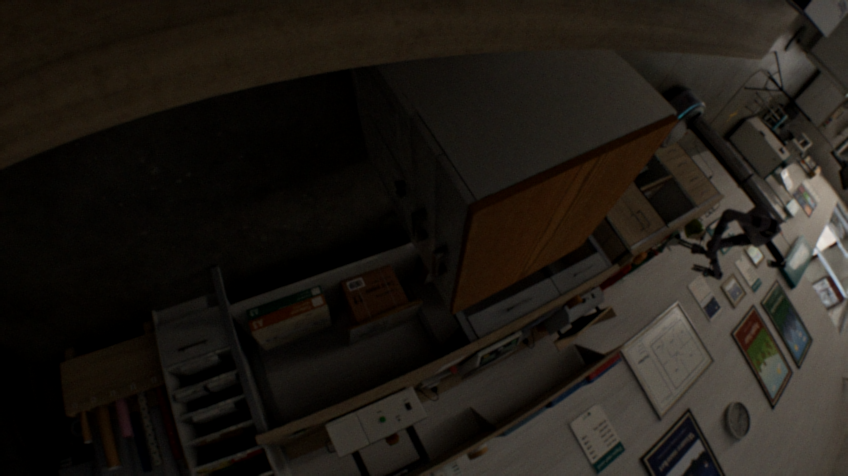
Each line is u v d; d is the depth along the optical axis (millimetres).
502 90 813
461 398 2224
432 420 2119
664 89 2454
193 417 1532
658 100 818
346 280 2050
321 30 138
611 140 753
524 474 2025
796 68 3978
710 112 3509
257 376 2039
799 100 5555
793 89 5073
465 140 745
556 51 887
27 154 102
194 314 1797
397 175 1174
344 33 145
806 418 2540
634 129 770
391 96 839
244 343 2123
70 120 106
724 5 245
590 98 809
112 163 971
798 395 2672
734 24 281
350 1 133
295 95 1172
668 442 2253
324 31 139
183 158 1129
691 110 2375
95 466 1585
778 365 2811
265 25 124
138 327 1796
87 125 112
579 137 753
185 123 1027
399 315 2054
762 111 5037
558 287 2047
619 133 762
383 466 1921
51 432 2354
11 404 1114
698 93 2855
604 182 903
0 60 72
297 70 149
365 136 1457
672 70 2251
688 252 3331
